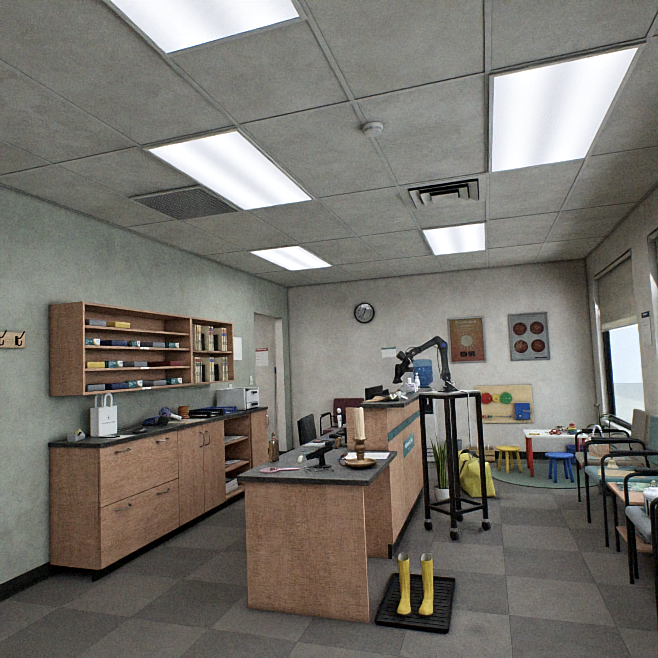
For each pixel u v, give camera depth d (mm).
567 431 5508
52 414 3435
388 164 3108
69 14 1702
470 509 3783
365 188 3517
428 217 4294
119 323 3716
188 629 2578
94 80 2090
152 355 4471
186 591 3023
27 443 3237
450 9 1755
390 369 7127
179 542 3892
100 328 3523
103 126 2481
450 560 3323
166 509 3874
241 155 2860
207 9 1690
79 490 3292
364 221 4334
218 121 2480
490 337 6720
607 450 4229
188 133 2592
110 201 3564
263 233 4584
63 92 2169
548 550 3424
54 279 3521
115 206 3675
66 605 2904
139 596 2982
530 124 2627
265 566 2763
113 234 4117
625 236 4591
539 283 6561
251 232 4534
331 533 2653
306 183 3373
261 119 2477
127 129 2522
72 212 3714
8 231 3199
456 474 4122
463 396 3840
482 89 2286
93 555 3229
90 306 3509
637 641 2303
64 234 3630
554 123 2627
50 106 2277
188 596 2955
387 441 3435
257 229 4444
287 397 7451
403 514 3822
